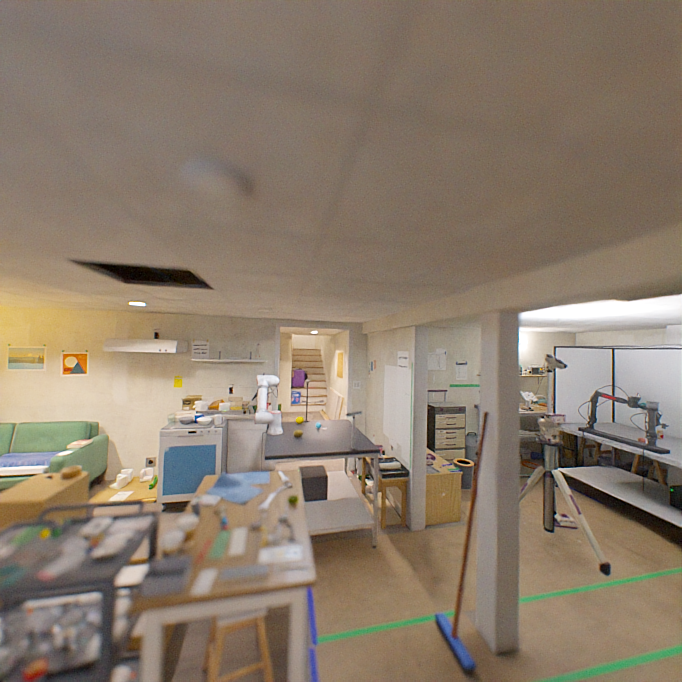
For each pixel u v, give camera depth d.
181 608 1.153
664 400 3.469
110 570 1.119
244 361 3.858
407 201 0.804
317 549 2.490
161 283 2.066
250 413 3.552
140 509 1.483
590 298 1.264
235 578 1.211
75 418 3.598
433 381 4.669
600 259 1.128
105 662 1.060
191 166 0.656
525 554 2.496
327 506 2.760
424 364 2.851
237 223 0.977
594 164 0.629
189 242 1.168
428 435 4.294
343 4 0.349
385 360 3.646
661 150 0.580
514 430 1.725
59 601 1.362
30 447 3.229
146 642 1.115
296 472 2.280
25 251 1.341
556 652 1.680
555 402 3.842
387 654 1.645
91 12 0.364
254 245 1.183
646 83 0.440
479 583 1.802
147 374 3.782
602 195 0.749
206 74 0.441
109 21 0.374
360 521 2.532
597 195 0.749
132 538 1.307
